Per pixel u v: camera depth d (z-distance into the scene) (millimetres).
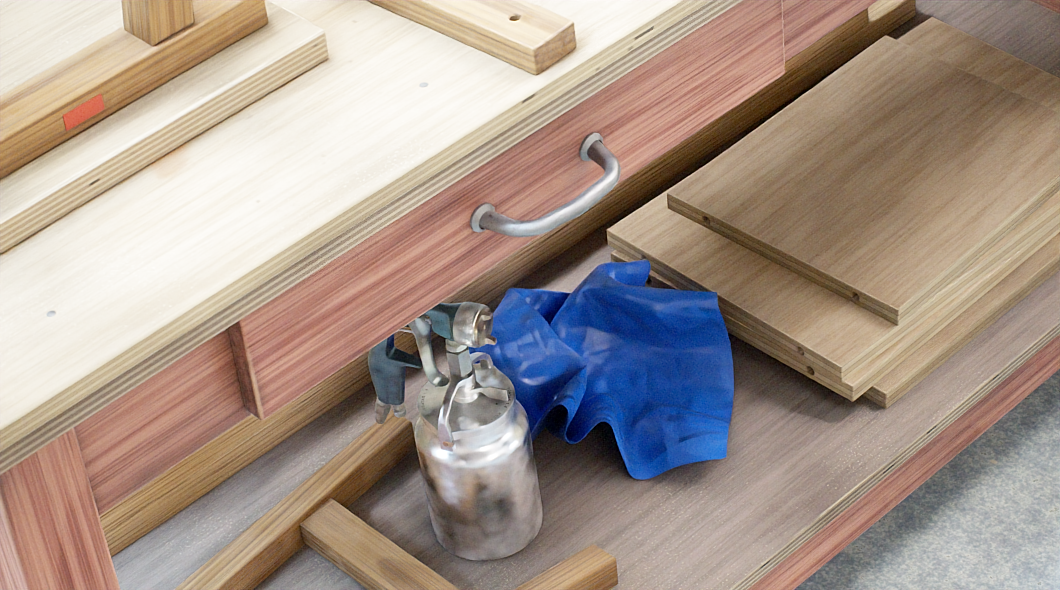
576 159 1718
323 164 1582
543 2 1700
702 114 1797
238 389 1607
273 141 1606
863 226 2380
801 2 1855
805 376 2340
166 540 2247
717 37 1771
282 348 1592
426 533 2227
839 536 2257
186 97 1610
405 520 2242
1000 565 2405
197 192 1572
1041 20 2747
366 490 2272
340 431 2338
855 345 2281
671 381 2344
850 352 2275
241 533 2194
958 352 2346
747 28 1791
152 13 1594
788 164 2463
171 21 1607
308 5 1723
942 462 2337
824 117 2516
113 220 1557
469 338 2056
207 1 1643
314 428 2344
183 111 1600
